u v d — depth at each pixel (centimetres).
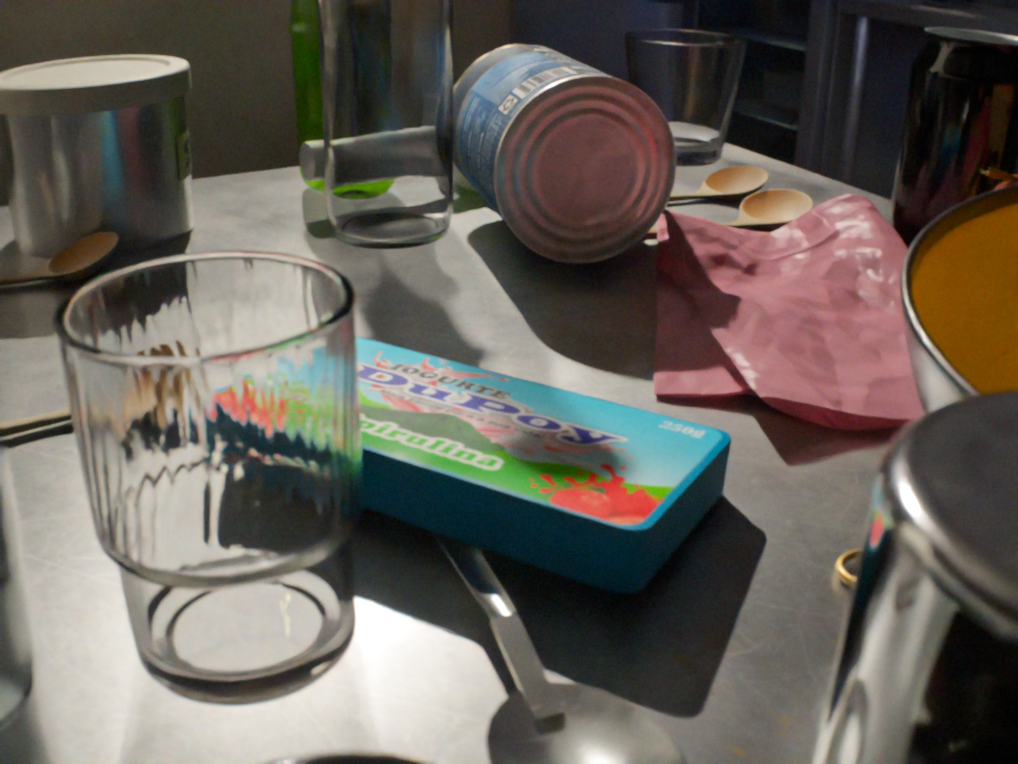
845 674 14.1
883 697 12.8
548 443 29.3
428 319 43.8
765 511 30.6
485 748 21.9
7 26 64.3
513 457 28.3
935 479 13.0
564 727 22.1
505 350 41.0
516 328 43.1
